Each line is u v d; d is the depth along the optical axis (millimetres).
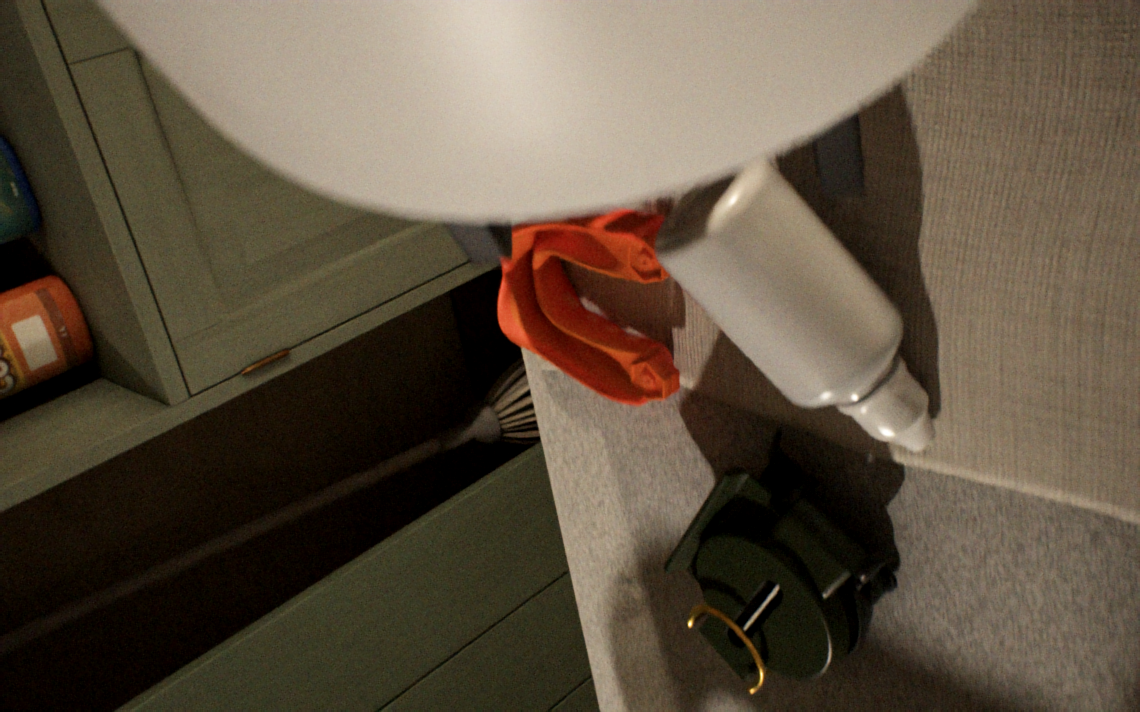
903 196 316
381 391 1905
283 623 1426
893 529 369
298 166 102
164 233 1262
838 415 362
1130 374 294
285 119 94
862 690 411
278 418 1790
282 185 1341
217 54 89
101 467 1628
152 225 1252
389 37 81
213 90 95
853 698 416
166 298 1277
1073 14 268
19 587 1590
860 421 332
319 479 1860
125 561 1678
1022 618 350
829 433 367
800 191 337
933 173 307
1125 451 303
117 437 1272
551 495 1670
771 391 378
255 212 1326
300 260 1379
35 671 1628
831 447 373
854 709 418
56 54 1162
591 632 519
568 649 1701
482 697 1612
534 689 1666
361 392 1879
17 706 1623
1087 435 309
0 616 1583
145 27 91
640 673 505
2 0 1149
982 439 331
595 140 91
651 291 399
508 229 136
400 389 1929
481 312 1999
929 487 353
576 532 494
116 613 1685
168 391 1299
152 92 1234
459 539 1577
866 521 376
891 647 392
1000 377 319
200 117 1265
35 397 1403
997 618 356
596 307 422
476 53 82
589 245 385
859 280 312
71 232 1287
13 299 1327
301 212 1363
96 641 1675
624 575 483
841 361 310
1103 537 320
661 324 401
